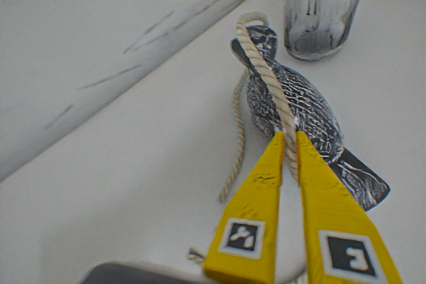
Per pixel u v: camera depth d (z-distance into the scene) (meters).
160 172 0.257
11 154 0.357
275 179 0.082
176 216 0.222
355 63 0.237
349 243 0.051
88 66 0.326
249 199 0.073
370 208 0.168
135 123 0.317
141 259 0.212
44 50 0.285
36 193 0.315
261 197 0.073
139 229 0.229
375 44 0.240
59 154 0.343
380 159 0.183
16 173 0.356
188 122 0.281
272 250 0.055
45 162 0.345
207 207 0.215
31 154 0.375
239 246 0.056
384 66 0.224
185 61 0.350
